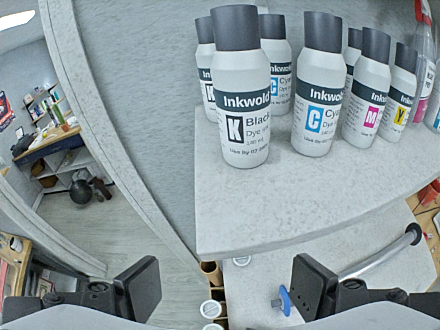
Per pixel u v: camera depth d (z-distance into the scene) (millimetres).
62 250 883
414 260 303
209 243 121
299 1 170
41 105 2136
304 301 63
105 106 265
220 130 156
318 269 61
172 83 263
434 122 148
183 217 522
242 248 116
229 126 141
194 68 250
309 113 138
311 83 121
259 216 131
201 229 130
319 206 126
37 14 852
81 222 1761
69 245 973
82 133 1588
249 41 97
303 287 68
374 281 343
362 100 132
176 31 206
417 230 326
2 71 1073
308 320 53
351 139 167
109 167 353
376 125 138
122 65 230
